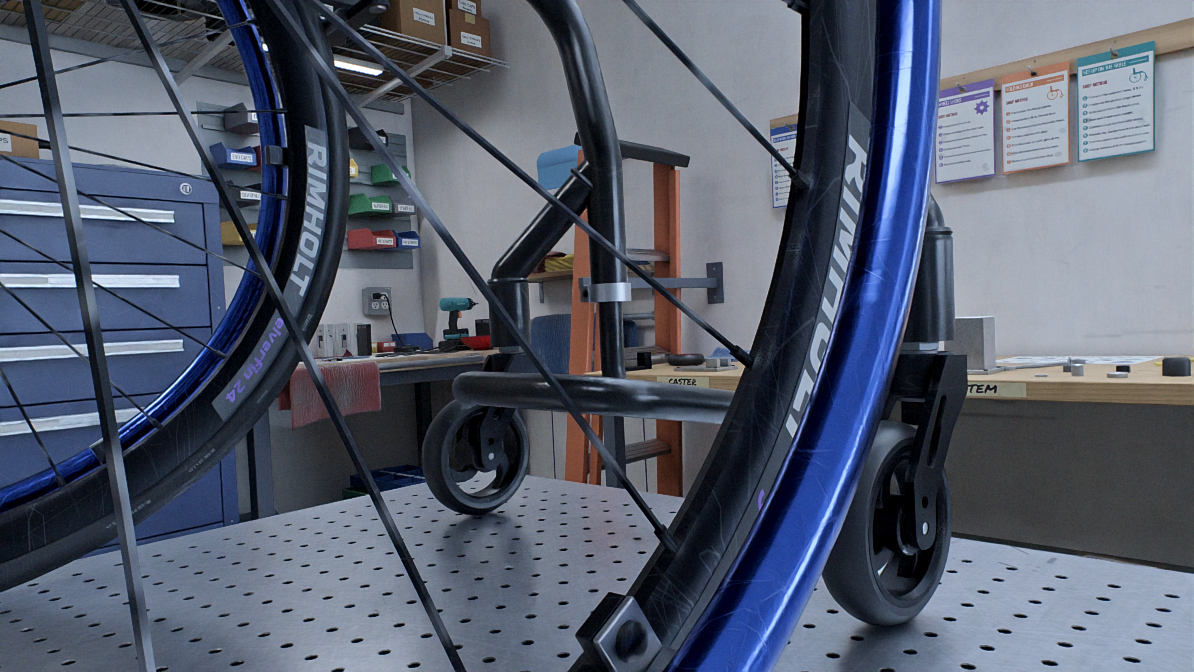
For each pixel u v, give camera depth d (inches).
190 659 16.12
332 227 25.12
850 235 10.60
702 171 101.94
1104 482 74.49
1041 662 14.24
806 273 10.15
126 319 83.34
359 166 134.88
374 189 137.25
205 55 105.69
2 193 76.18
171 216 85.56
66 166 4.72
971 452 82.02
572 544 22.72
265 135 25.19
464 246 135.19
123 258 83.22
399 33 108.17
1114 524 74.19
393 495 30.60
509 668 14.84
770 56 94.63
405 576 20.59
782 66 93.66
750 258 97.95
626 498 28.13
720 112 99.66
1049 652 14.60
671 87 104.46
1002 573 18.81
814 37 11.01
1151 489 72.17
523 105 123.44
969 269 81.10
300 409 93.78
